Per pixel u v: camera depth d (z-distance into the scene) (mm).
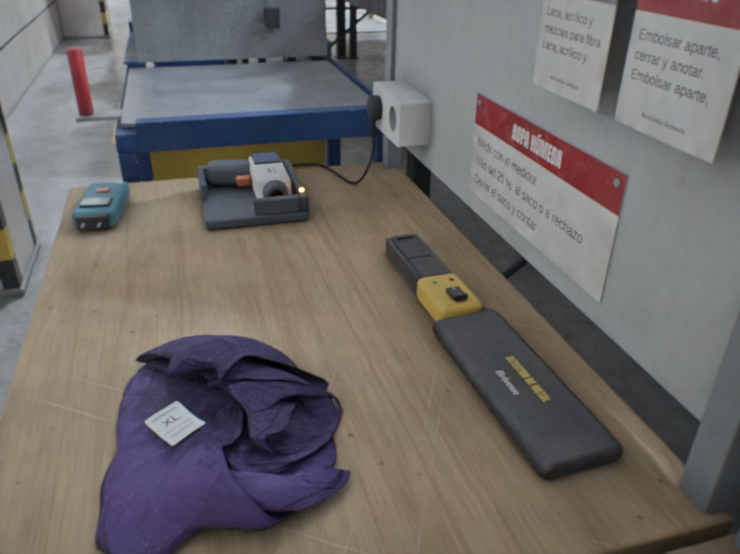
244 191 1017
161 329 706
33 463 532
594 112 577
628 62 480
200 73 1428
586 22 522
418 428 575
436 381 634
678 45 431
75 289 778
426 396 614
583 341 2243
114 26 8249
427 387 625
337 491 501
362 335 701
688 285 492
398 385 627
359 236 918
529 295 2512
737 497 1645
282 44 1529
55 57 6451
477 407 601
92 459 537
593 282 608
